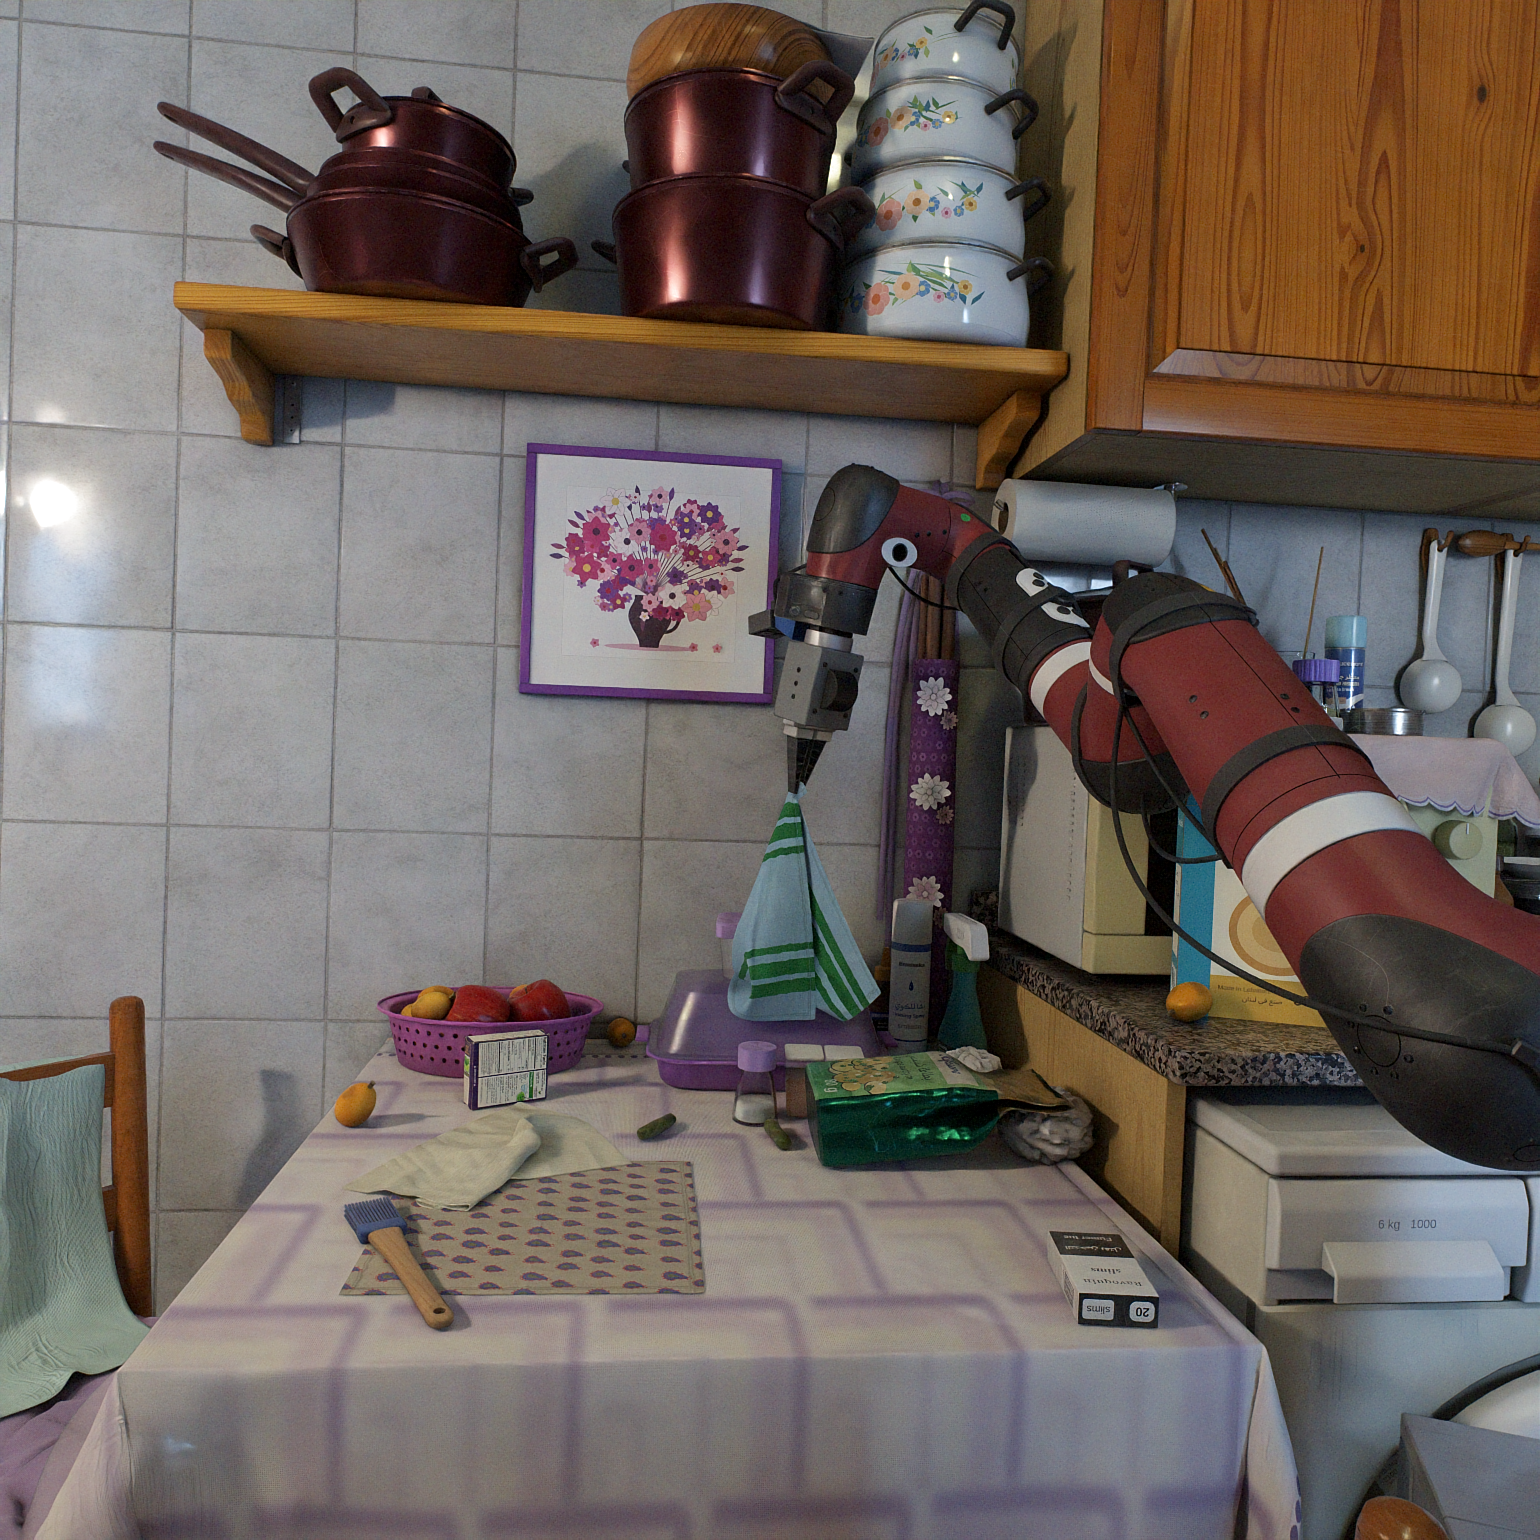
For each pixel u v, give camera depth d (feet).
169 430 4.718
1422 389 4.333
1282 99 4.213
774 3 4.951
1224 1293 3.084
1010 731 4.933
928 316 4.237
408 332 4.179
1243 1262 2.996
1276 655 2.658
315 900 4.826
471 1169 3.287
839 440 5.028
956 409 4.864
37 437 4.661
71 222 4.655
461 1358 2.355
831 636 4.053
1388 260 4.275
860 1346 2.463
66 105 4.642
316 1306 2.546
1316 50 4.223
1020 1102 3.576
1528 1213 2.940
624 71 4.887
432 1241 2.882
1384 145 4.262
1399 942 2.013
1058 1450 2.483
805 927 4.158
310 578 4.793
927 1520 2.452
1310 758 2.328
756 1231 3.025
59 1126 4.048
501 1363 2.345
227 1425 2.297
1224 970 3.595
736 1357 2.400
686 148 4.075
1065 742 3.486
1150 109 4.153
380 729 4.839
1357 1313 2.931
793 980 4.136
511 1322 2.509
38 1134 3.993
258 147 4.143
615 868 4.963
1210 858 2.637
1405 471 4.586
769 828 5.034
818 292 4.248
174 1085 4.781
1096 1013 3.720
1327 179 4.240
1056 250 4.580
